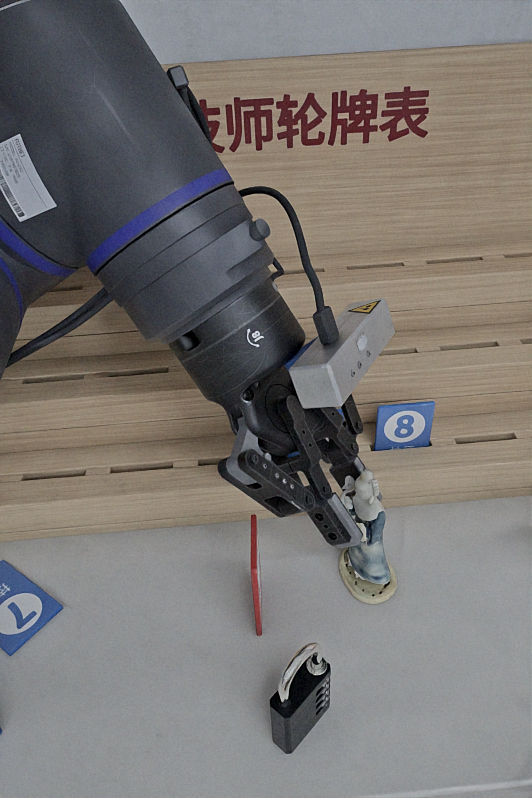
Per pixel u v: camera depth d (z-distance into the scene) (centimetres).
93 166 31.1
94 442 51.2
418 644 40.3
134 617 42.8
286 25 47.4
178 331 34.8
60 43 29.9
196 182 32.4
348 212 53.8
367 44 48.6
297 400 37.5
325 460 42.4
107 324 51.6
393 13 47.5
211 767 34.9
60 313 50.7
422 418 48.0
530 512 48.7
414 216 54.5
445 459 48.2
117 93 30.8
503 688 37.7
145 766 35.1
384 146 50.6
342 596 43.4
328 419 39.7
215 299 33.2
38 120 30.8
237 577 45.0
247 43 47.9
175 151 32.0
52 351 52.8
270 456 35.3
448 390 50.8
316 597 43.4
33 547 48.1
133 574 45.6
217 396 36.4
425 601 42.8
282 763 34.9
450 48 46.8
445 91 48.4
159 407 49.5
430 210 54.2
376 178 52.2
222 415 50.6
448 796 33.7
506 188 53.6
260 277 35.2
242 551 46.9
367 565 41.9
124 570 46.0
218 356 34.9
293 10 46.8
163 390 48.7
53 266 35.6
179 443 51.1
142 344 53.1
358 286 51.3
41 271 35.5
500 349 51.3
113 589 44.7
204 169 33.0
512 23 48.5
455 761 34.6
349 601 43.0
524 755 34.7
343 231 54.8
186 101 35.7
